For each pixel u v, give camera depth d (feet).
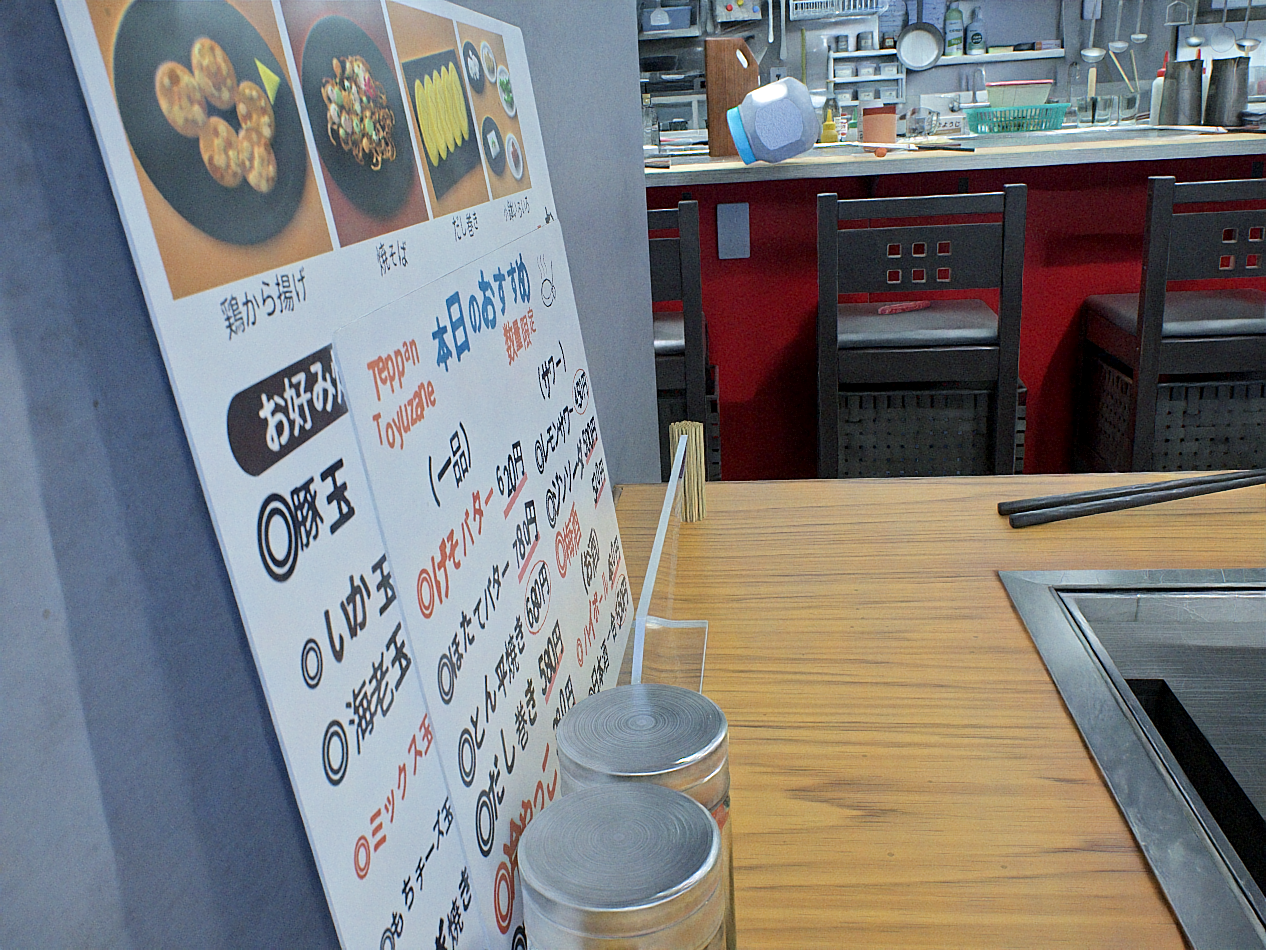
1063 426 8.281
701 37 16.474
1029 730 1.529
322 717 0.731
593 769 1.010
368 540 0.844
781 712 1.615
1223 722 1.603
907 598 1.963
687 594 2.036
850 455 7.268
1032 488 2.479
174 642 0.735
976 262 6.647
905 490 2.517
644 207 3.714
